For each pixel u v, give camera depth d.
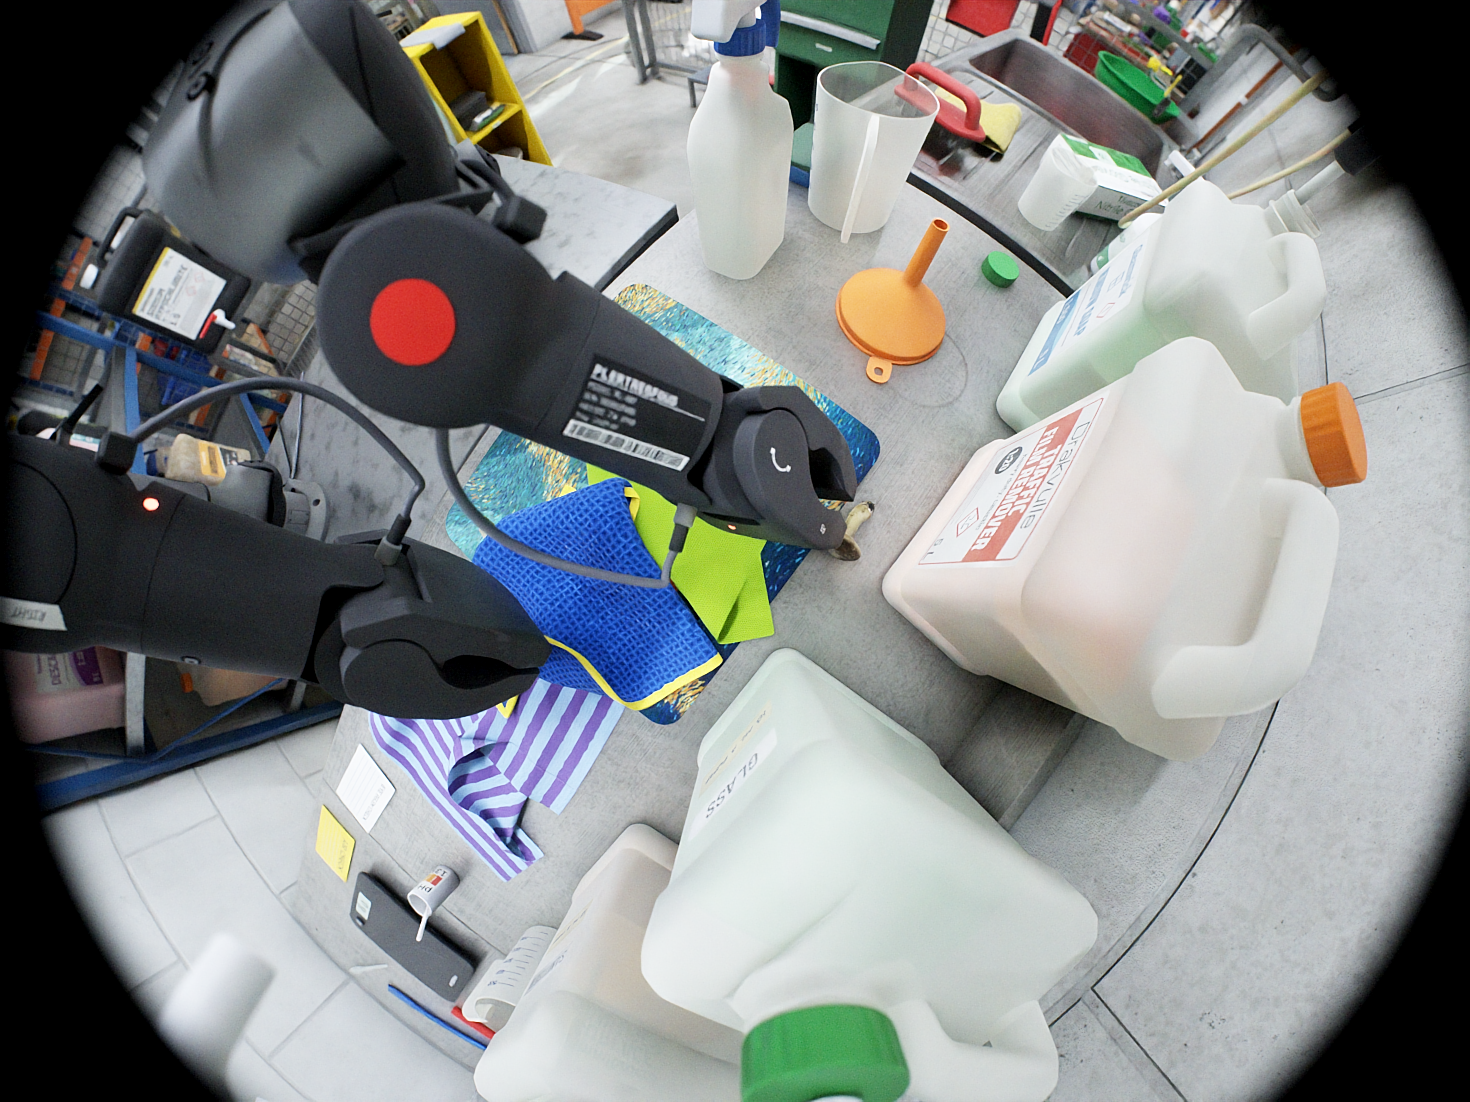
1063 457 0.179
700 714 0.332
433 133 0.053
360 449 0.370
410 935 0.301
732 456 0.172
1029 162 0.365
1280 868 0.060
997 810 0.237
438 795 0.326
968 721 0.331
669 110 1.324
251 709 0.538
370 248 0.055
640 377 0.127
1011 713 0.296
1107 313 0.194
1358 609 0.073
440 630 0.143
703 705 0.332
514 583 0.311
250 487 0.254
